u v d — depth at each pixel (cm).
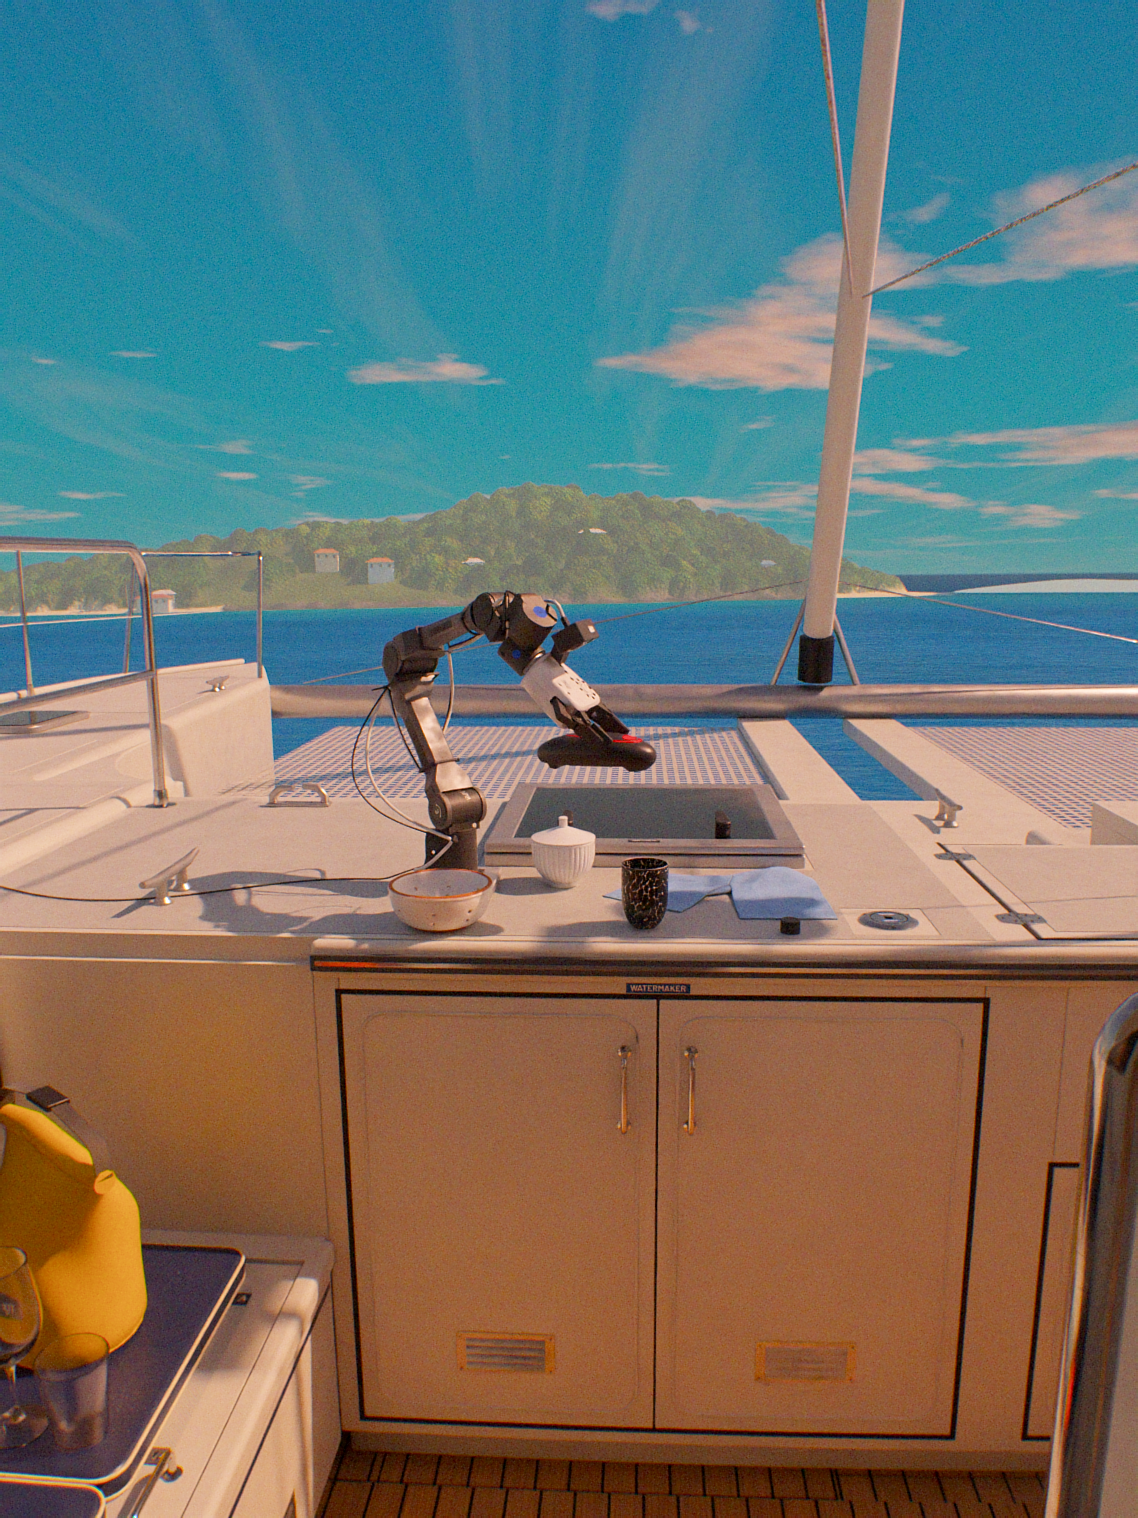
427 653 189.6
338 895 185.8
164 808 253.3
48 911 177.5
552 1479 179.2
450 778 188.1
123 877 197.0
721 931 166.3
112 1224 138.7
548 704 164.8
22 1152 142.3
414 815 244.6
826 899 180.7
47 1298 134.9
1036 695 556.9
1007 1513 169.9
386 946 162.6
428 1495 175.4
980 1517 169.3
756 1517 170.6
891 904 178.4
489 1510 172.5
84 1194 134.0
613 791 253.0
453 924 164.1
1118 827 239.4
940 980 158.3
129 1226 142.9
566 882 188.3
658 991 162.2
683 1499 174.3
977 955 157.4
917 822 234.7
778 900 180.2
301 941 165.6
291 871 200.5
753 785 253.6
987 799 372.1
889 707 561.5
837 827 230.5
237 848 217.0
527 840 205.0
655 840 203.7
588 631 165.3
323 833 228.8
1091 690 556.6
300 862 206.5
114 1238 139.5
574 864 185.9
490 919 172.8
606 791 253.1
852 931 165.6
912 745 482.3
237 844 220.1
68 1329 136.4
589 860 187.8
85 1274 137.1
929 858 206.2
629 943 162.6
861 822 234.7
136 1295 144.6
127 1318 142.5
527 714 575.2
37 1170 138.8
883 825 231.9
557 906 179.1
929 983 158.6
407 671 192.1
